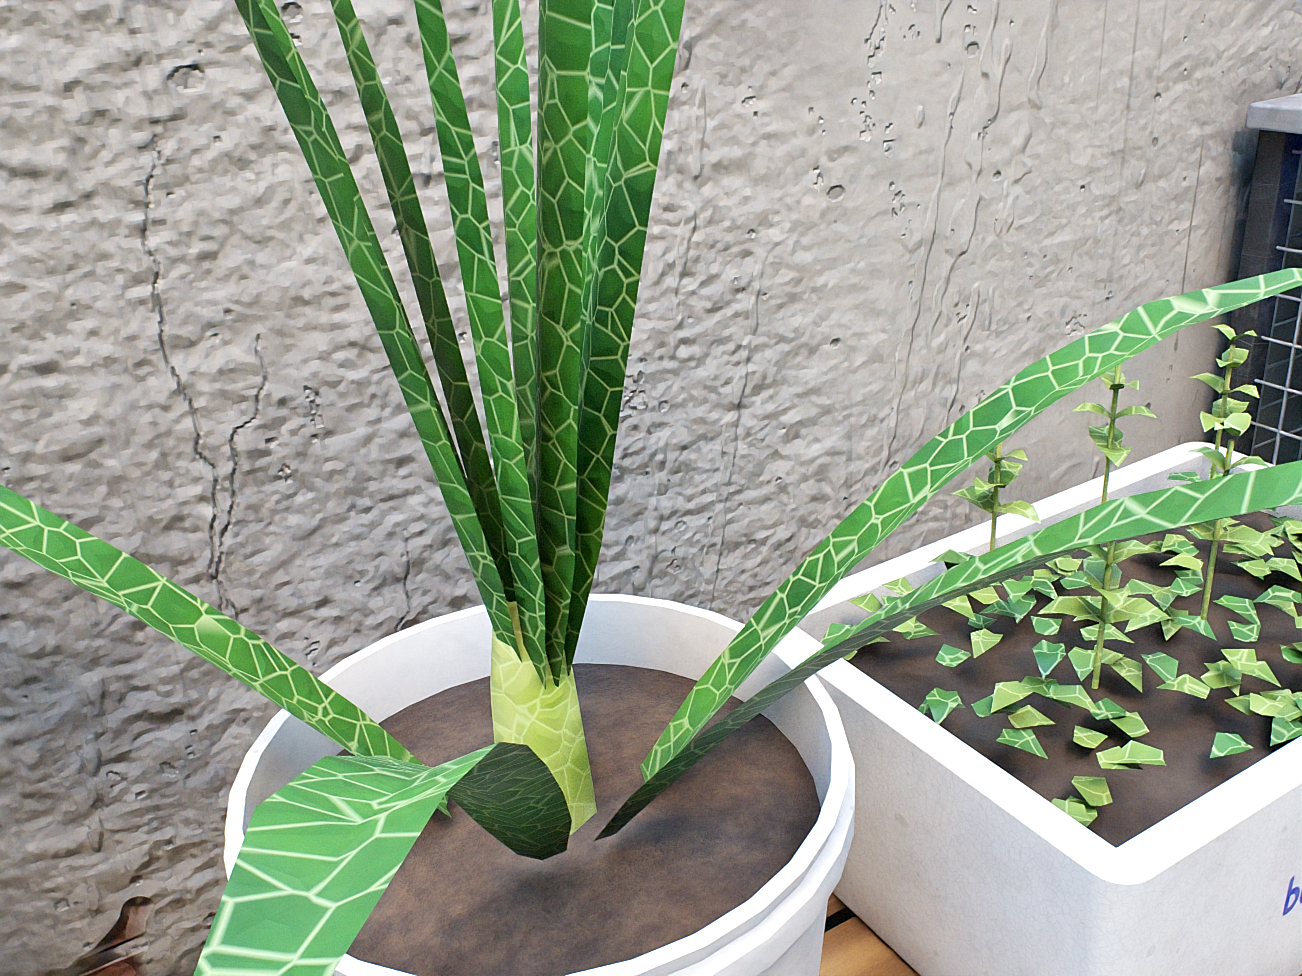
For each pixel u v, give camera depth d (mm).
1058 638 787
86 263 585
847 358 860
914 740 653
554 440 438
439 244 673
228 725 710
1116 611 607
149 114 576
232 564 676
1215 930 611
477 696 643
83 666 653
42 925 693
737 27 722
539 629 482
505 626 491
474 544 468
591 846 527
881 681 757
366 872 183
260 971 159
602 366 454
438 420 432
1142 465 944
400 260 665
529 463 504
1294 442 1207
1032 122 872
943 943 683
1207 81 954
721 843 526
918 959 710
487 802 394
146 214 591
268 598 695
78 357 597
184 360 624
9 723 643
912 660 776
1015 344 945
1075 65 875
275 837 195
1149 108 930
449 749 598
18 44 539
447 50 339
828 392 862
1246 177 1020
